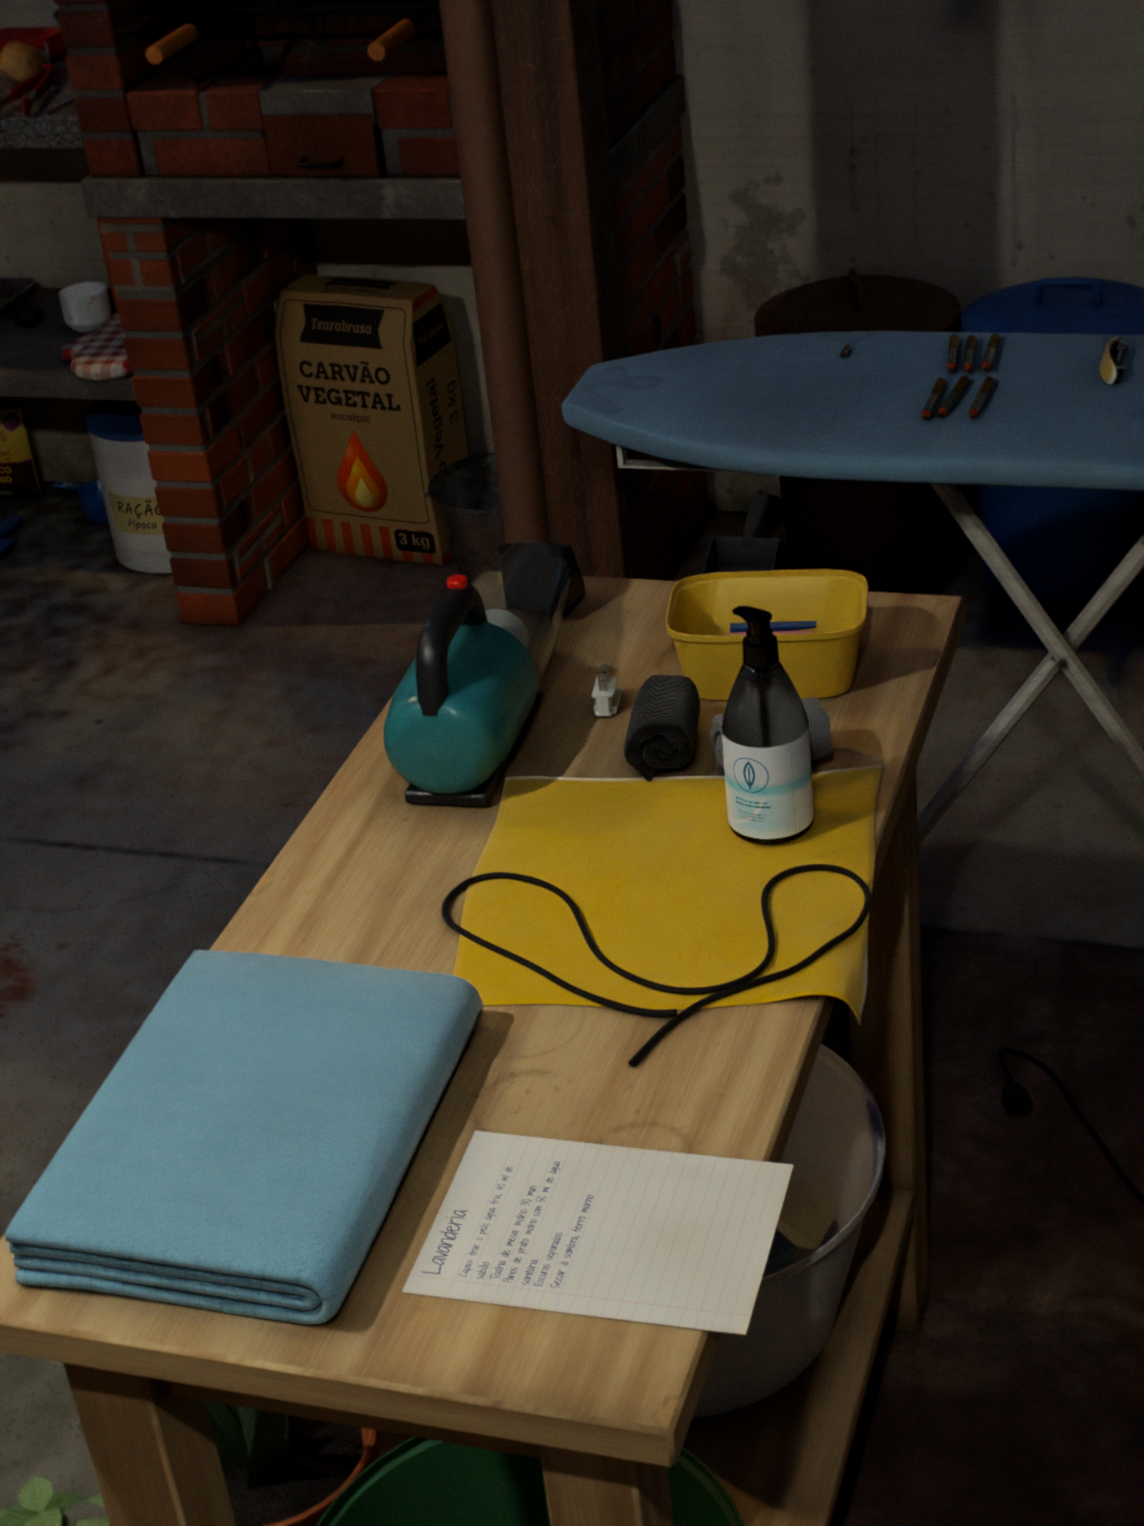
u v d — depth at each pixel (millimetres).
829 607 2026
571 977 1661
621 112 3536
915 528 3798
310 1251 1382
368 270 4161
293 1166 1449
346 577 4116
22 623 4084
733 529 4131
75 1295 1433
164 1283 1408
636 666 2042
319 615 4000
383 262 4144
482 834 1835
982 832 3241
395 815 1871
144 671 3887
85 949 3208
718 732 1851
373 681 3781
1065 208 3734
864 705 1948
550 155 2558
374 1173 1444
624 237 3598
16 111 3731
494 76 2562
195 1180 1446
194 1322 1403
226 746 3647
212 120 3510
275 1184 1436
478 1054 1598
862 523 3769
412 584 4067
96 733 3723
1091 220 3731
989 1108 2746
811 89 3755
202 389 3801
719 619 2045
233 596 3964
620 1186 1469
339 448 4072
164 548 4173
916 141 3749
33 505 4516
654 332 3793
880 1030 2254
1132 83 3602
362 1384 1351
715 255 3952
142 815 3495
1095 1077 2775
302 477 4148
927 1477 2289
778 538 3970
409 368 3928
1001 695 3553
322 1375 1359
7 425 4457
